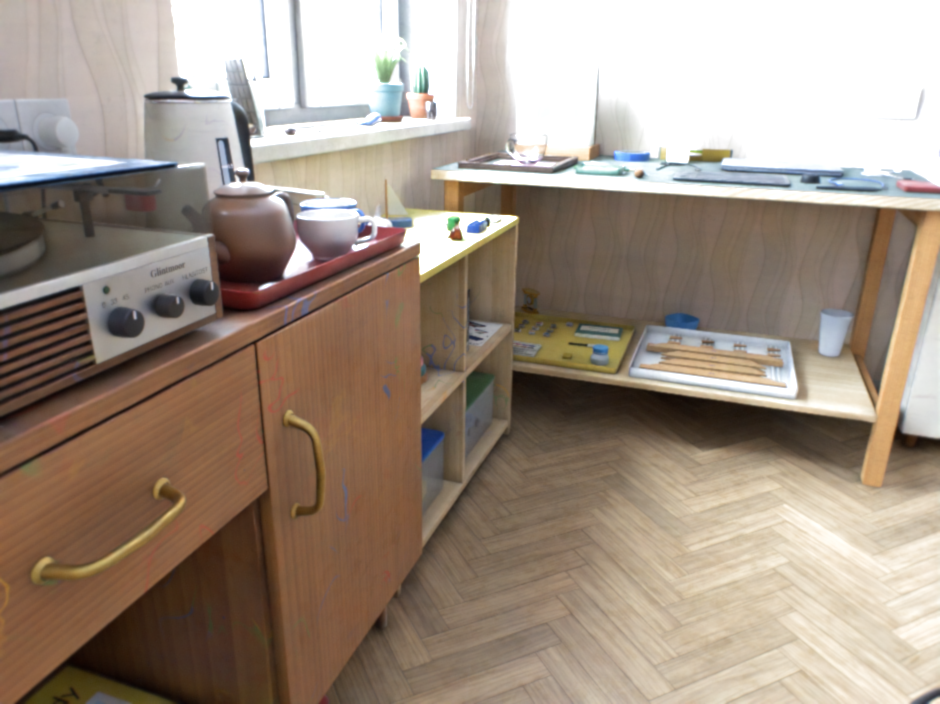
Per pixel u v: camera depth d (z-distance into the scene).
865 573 1.589
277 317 0.817
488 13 2.486
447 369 1.724
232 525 0.877
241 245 0.870
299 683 0.983
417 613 1.447
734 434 2.208
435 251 1.557
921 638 1.405
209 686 0.994
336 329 0.952
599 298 2.681
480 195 2.705
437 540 1.677
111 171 0.591
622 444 2.136
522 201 2.659
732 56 2.284
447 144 2.387
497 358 2.108
